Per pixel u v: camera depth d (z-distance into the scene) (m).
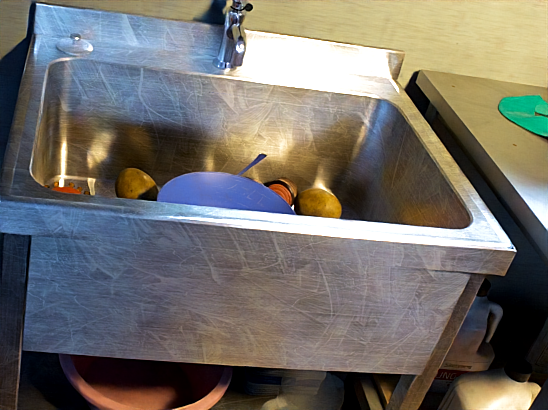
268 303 1.057
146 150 1.428
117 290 1.028
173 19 1.405
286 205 1.303
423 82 1.463
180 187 1.329
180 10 1.408
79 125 1.395
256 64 1.440
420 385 1.195
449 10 1.437
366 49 1.452
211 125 1.413
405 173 1.317
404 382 1.216
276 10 1.418
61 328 1.059
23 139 1.073
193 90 1.377
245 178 1.352
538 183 1.146
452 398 1.408
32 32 1.397
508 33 1.469
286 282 1.039
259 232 0.984
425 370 1.177
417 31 1.457
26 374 1.489
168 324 1.066
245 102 1.395
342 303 1.067
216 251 0.996
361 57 1.460
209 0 1.401
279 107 1.405
